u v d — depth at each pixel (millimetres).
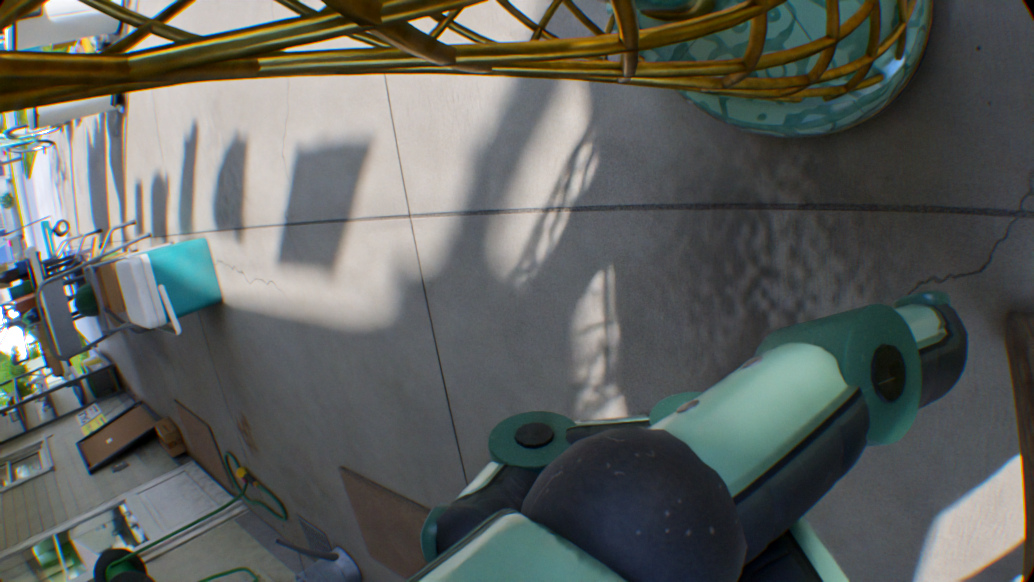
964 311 645
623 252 994
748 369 51
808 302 806
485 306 1256
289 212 1688
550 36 546
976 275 621
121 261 2129
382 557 2040
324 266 1643
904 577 791
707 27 238
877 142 669
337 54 209
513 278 1178
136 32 265
